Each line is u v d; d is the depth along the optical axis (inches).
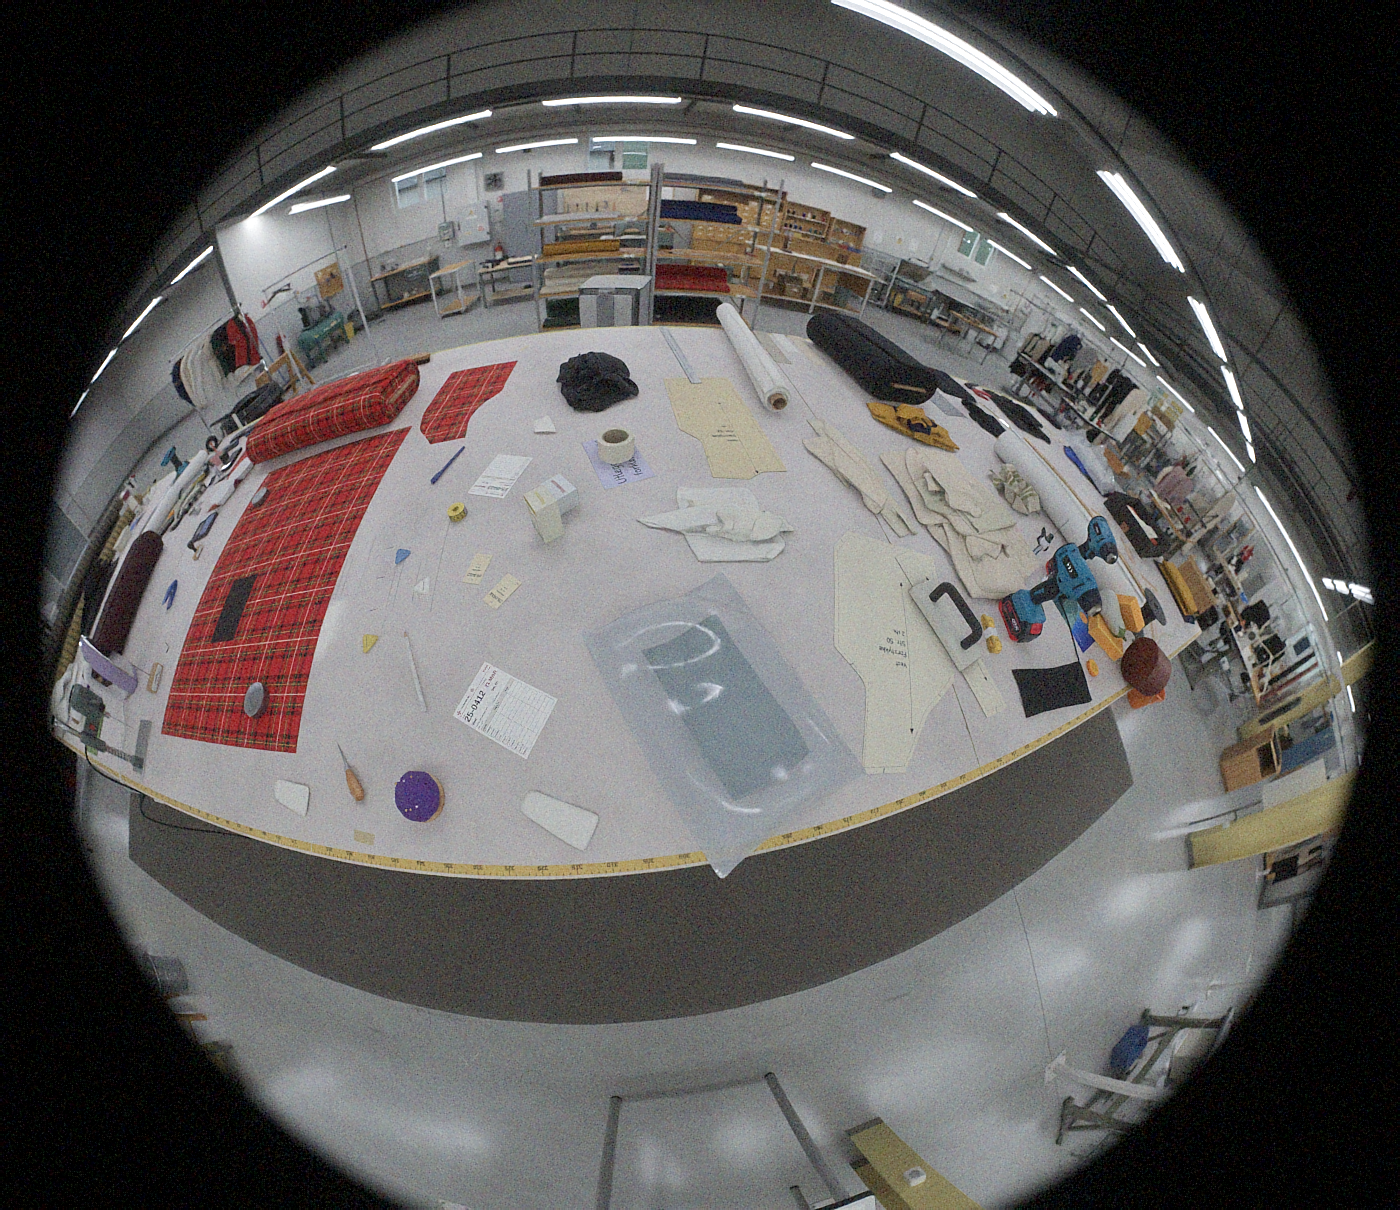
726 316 52.37
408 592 23.96
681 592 26.78
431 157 84.18
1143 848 47.35
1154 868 43.77
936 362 177.58
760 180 155.05
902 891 46.21
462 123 64.40
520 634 23.67
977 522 33.31
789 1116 19.63
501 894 40.39
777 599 27.47
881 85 70.47
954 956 39.92
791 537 30.77
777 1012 35.83
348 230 99.59
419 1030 24.77
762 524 29.25
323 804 15.32
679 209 92.06
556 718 21.33
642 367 44.00
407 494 28.87
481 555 26.30
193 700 14.31
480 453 32.39
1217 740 67.17
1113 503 49.14
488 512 28.59
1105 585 33.47
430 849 16.05
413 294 167.39
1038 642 29.15
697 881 45.62
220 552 22.23
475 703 20.88
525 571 26.13
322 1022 17.81
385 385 31.15
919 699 24.68
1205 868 39.23
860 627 27.10
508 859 16.81
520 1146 15.57
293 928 25.82
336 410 29.16
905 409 42.40
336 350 134.44
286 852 32.56
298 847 13.20
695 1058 30.92
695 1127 23.12
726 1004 36.14
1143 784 56.91
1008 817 52.89
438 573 25.11
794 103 80.53
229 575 21.18
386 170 75.79
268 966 18.76
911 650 26.67
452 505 27.67
